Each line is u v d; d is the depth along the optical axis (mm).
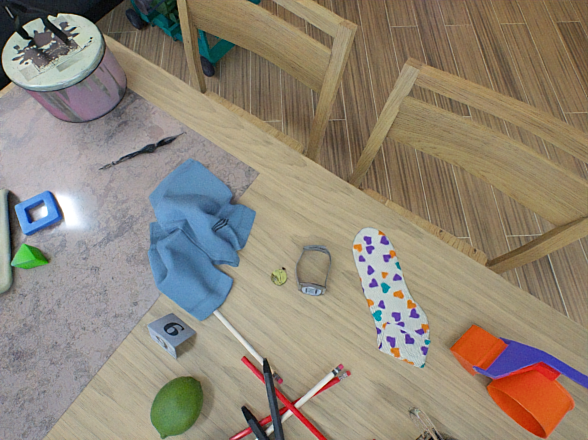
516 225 1342
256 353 469
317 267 521
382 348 471
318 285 480
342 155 1452
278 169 582
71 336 480
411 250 532
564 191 580
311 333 486
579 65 1650
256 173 578
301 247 532
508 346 421
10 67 531
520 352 402
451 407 453
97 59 543
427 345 474
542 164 568
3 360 468
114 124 611
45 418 443
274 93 1570
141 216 547
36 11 506
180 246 505
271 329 487
